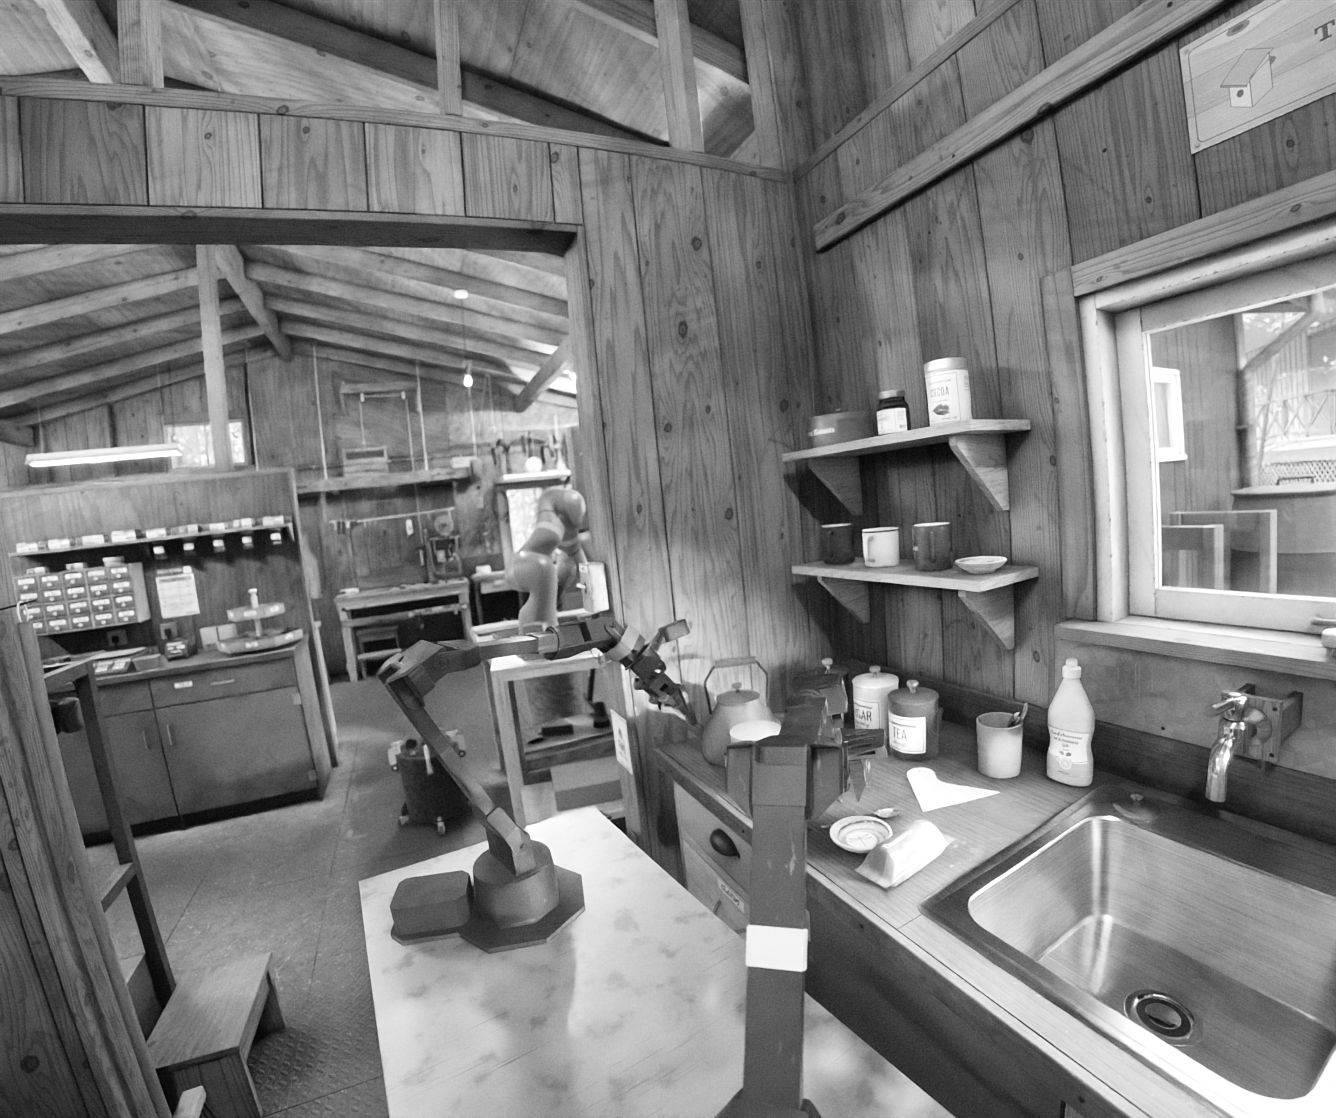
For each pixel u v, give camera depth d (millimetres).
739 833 996
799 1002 370
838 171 1367
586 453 1389
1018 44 910
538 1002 661
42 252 2878
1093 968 726
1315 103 591
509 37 1926
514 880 801
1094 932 790
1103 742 948
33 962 864
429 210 1134
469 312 4618
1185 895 718
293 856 2482
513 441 6797
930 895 716
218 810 2857
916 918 683
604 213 1299
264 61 2065
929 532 1132
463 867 973
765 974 384
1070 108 857
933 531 1129
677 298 1386
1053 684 1047
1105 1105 419
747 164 1461
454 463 6037
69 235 920
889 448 1275
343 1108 1264
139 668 2670
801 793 433
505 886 793
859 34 1328
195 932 1944
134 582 2909
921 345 1238
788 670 1562
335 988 1676
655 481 1378
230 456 3259
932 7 1133
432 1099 531
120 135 888
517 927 795
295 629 3227
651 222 1350
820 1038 574
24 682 926
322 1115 1244
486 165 1178
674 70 1408
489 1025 628
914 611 1362
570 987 684
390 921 829
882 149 1231
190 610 3153
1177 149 735
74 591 2767
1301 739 693
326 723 3509
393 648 6290
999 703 1147
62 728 1334
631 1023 621
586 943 765
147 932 1385
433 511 5935
